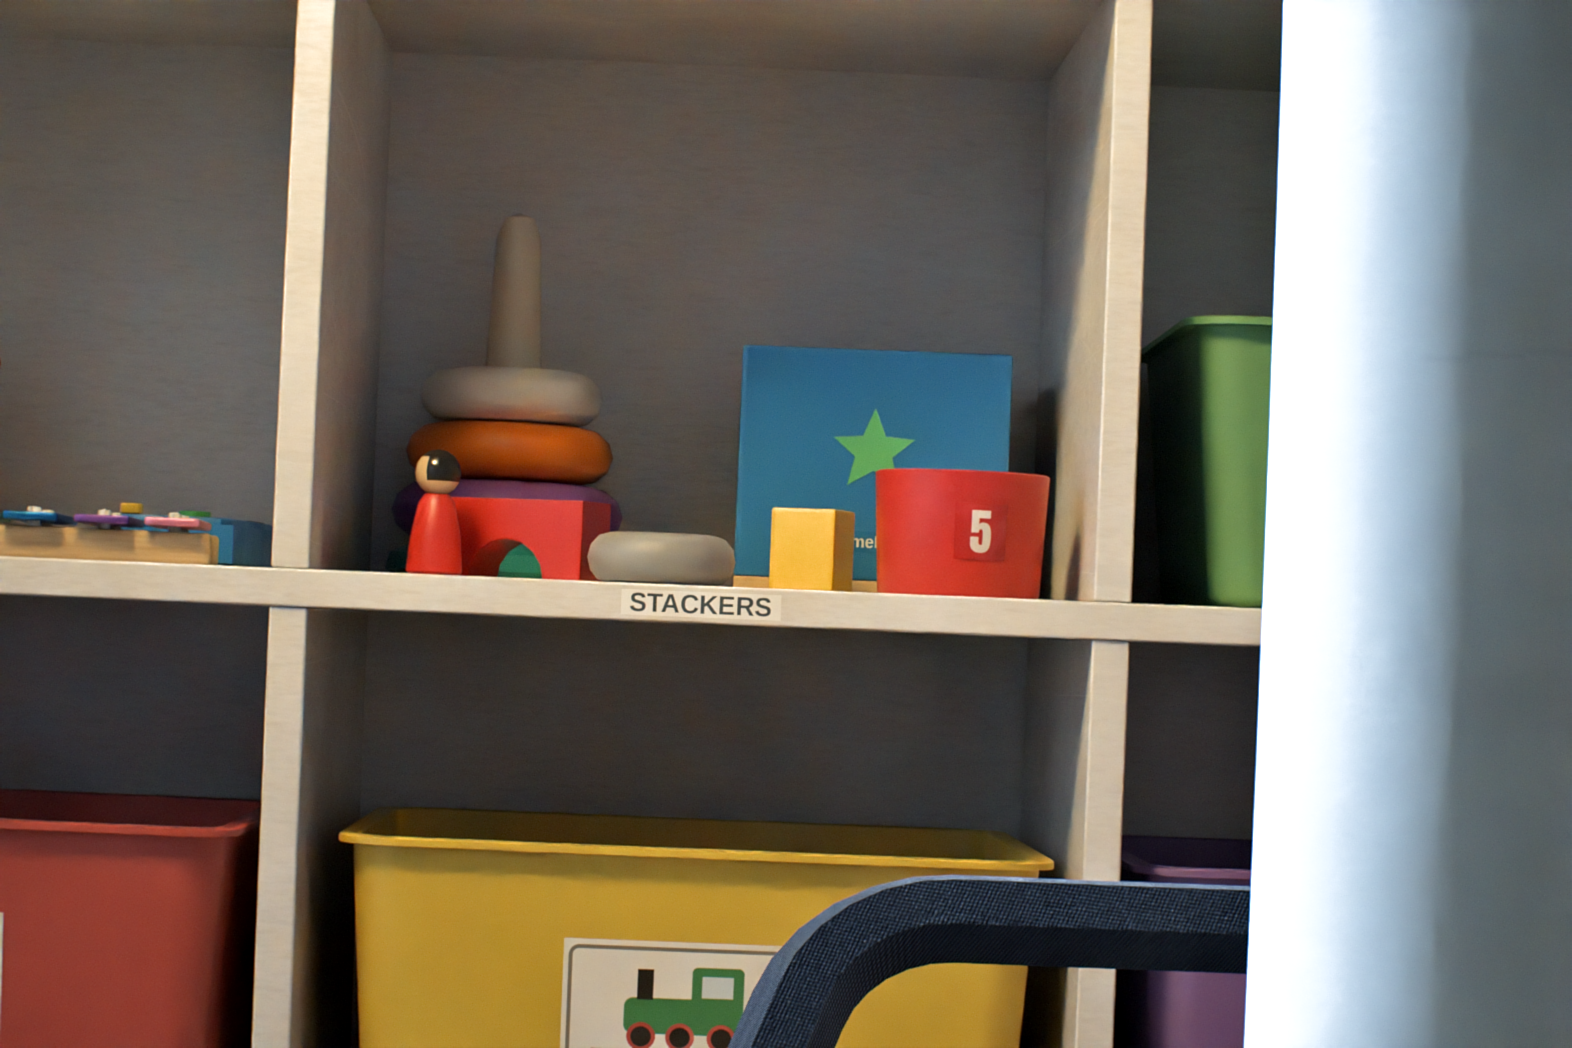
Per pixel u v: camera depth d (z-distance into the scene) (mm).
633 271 2154
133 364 2147
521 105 2155
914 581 1841
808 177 2157
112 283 2148
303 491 1802
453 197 2153
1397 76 180
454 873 1819
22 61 2150
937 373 1985
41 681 2141
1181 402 1938
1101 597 1809
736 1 1933
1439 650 178
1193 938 469
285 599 1799
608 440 2151
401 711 2145
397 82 2154
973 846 2107
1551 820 179
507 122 2155
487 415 2016
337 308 1888
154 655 2143
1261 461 1841
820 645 2150
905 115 2159
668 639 2149
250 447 2147
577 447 2017
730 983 1823
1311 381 183
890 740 2150
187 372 2147
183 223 2149
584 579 1890
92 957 1818
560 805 2145
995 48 2052
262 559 2058
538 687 2147
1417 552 179
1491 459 179
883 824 2149
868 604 1804
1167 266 2160
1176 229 2161
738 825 2109
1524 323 179
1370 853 179
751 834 2109
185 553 1855
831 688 2150
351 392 1984
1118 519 1810
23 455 2144
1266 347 1838
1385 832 179
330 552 1905
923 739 2150
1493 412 179
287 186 2151
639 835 2107
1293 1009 182
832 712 2150
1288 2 188
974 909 470
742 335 2154
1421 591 179
